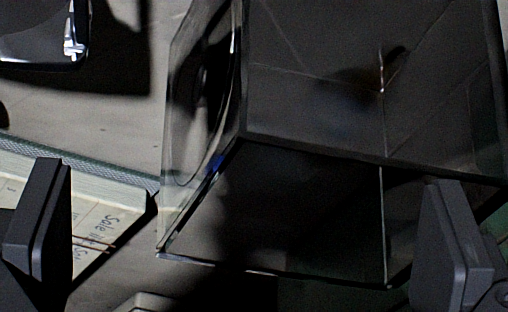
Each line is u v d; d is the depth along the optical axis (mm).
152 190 422
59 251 202
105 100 372
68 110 378
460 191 211
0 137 390
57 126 387
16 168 394
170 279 509
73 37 273
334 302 403
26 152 398
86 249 445
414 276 221
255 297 528
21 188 398
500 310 172
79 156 403
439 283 196
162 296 519
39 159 211
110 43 343
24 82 363
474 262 184
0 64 268
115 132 390
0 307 162
